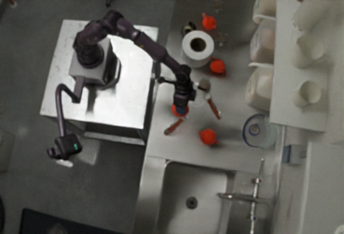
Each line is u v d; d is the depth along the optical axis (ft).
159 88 4.878
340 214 1.763
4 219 6.991
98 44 4.408
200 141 4.694
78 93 4.310
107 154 7.516
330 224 1.747
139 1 8.584
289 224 3.643
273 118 3.197
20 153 7.437
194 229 4.898
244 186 4.545
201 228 4.905
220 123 4.770
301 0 3.513
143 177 4.539
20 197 7.160
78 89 4.324
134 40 3.190
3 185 7.210
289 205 3.794
